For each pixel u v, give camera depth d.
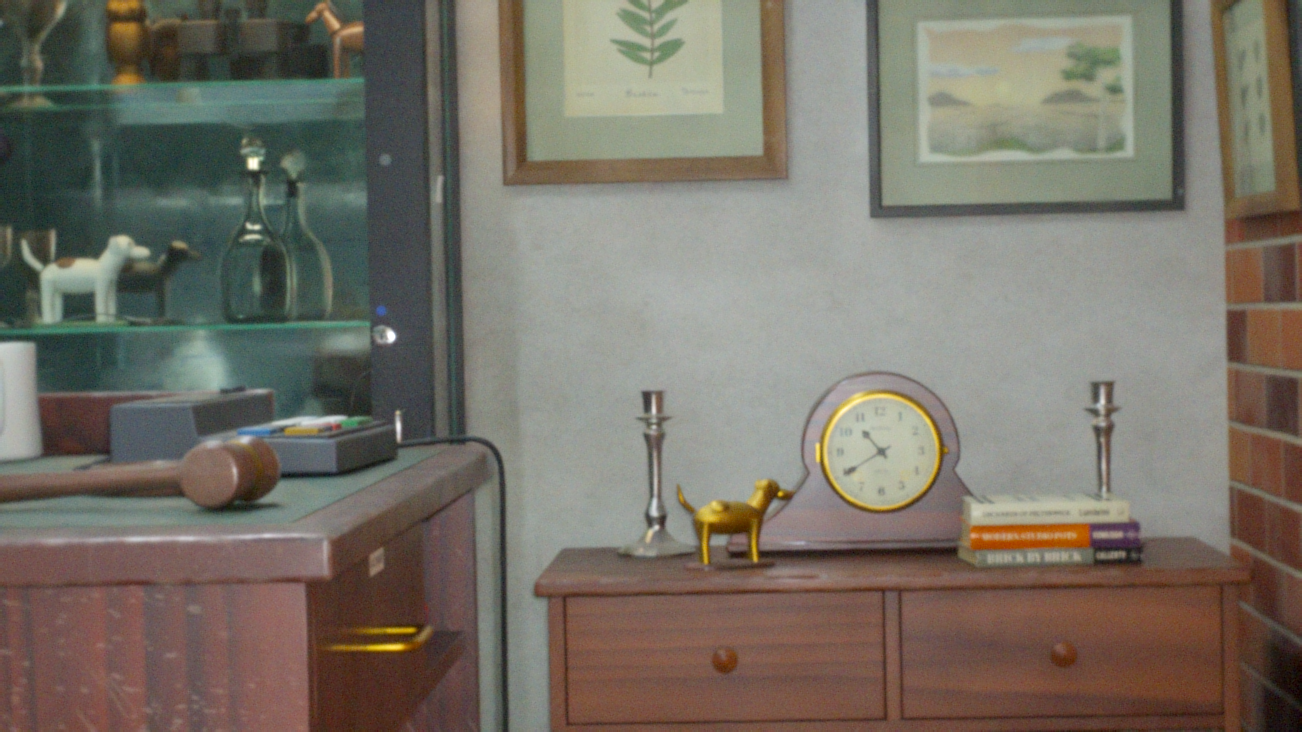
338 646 1.807
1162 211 3.991
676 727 3.357
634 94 4.001
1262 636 3.750
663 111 4.001
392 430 2.456
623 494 4.030
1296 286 3.461
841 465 3.559
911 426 3.554
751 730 3.353
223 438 2.225
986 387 4.006
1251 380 3.792
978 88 3.980
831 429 3.558
